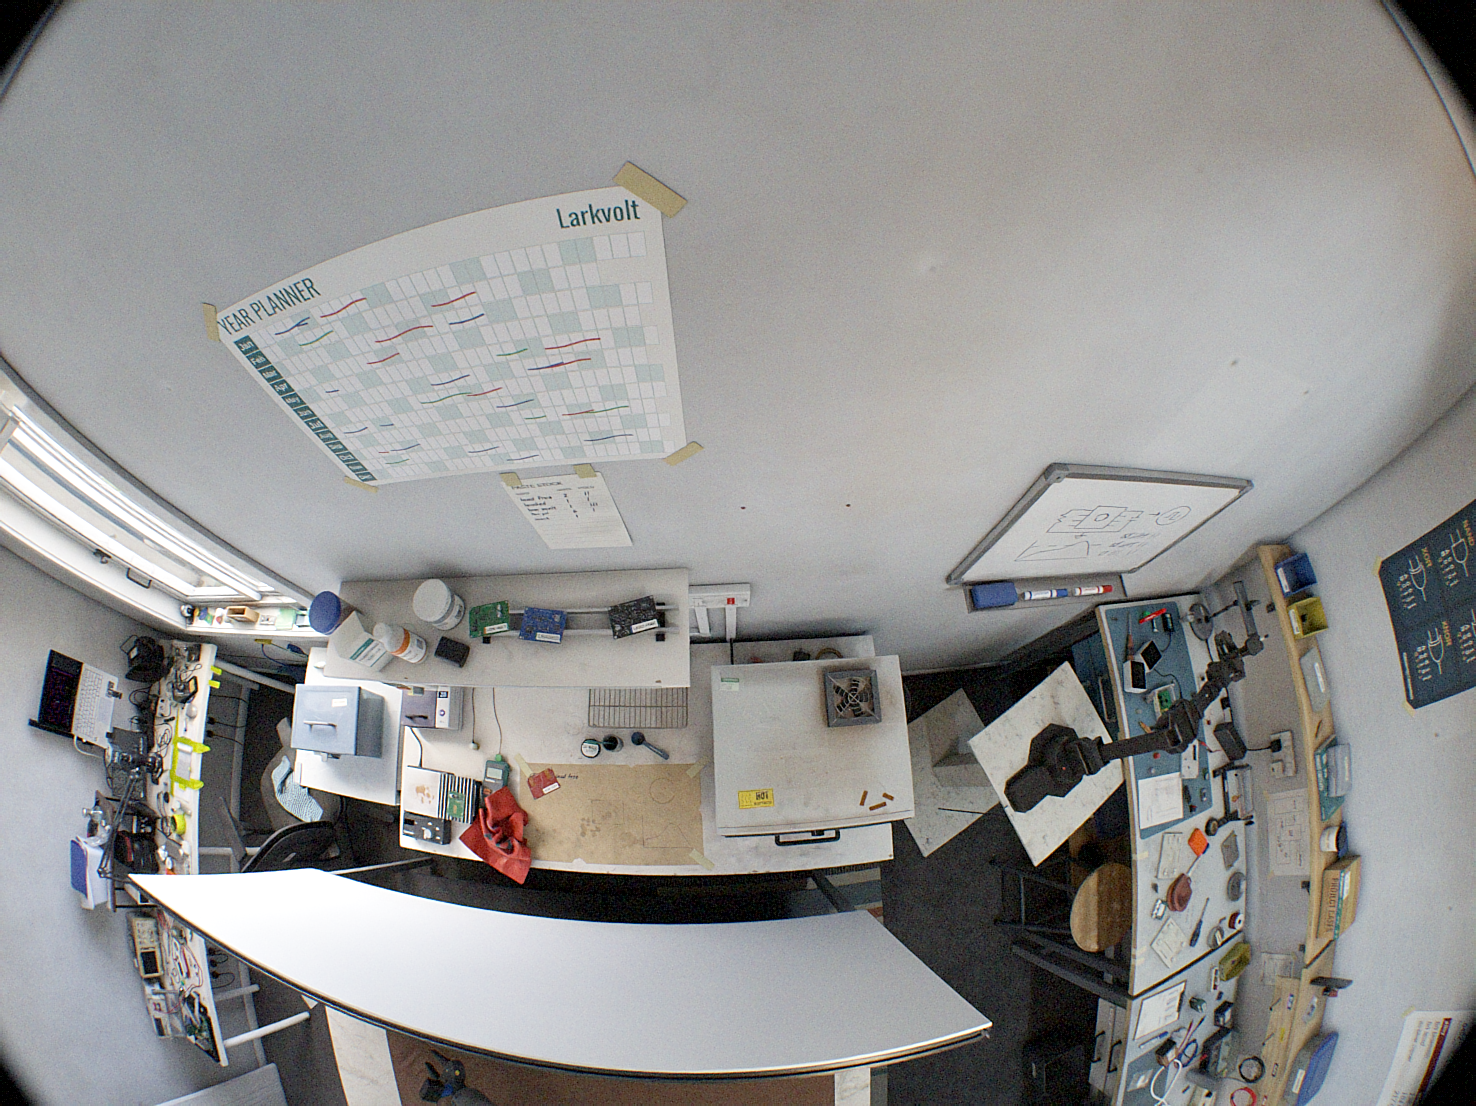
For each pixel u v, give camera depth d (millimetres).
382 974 549
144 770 1060
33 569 635
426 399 469
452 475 607
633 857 1125
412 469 583
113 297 194
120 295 199
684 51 197
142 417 355
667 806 1180
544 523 744
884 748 997
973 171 265
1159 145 193
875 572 983
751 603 1123
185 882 548
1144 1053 652
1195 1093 485
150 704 1224
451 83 188
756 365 471
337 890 939
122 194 118
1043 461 620
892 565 953
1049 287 355
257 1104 738
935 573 1002
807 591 1066
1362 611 584
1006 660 2016
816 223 324
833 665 1074
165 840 1010
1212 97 132
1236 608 1115
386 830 1784
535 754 1233
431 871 1722
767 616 1217
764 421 552
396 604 900
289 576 882
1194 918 827
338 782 1170
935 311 400
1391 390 287
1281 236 206
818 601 1130
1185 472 621
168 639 1459
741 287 383
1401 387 268
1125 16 111
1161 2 86
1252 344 345
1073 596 1020
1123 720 1120
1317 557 761
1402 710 398
